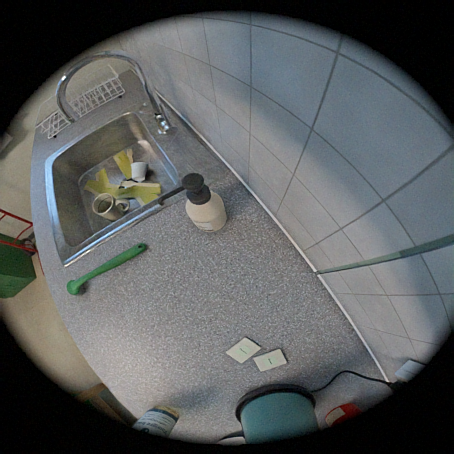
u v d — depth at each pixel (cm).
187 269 44.8
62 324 123.1
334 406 31.3
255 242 45.9
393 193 14.1
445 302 11.9
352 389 32.7
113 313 42.1
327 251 32.8
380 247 19.6
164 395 35.0
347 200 20.8
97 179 72.9
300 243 42.1
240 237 46.4
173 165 52.7
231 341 39.6
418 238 13.6
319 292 41.8
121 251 46.6
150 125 58.4
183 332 40.5
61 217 52.0
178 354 38.9
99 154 71.9
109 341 39.8
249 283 43.3
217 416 32.6
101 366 37.3
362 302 30.0
